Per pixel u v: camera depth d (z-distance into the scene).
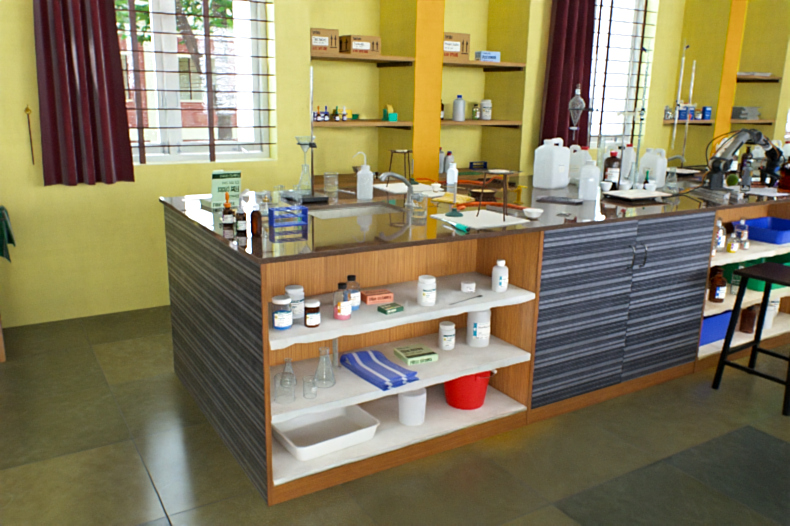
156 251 4.381
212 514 2.292
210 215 2.806
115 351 3.688
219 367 2.687
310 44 4.745
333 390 2.476
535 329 2.848
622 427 2.956
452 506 2.364
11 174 3.856
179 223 2.992
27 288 4.029
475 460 2.665
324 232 2.515
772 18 7.646
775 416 3.088
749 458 2.722
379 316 2.474
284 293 2.649
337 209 3.150
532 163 5.922
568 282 2.891
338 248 2.263
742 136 3.715
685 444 2.821
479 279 2.997
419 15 5.009
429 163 5.348
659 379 3.407
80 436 2.785
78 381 3.304
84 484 2.450
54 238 4.047
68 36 3.817
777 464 2.681
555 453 2.729
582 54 5.741
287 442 2.497
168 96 4.351
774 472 2.623
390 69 5.394
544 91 5.708
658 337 3.319
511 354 2.855
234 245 2.303
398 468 2.597
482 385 2.866
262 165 4.629
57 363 3.513
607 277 3.018
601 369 3.140
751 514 2.354
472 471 2.587
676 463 2.673
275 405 2.349
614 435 2.884
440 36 5.143
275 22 4.459
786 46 7.549
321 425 2.727
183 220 2.923
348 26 5.321
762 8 7.729
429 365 2.722
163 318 4.233
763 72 7.521
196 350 2.983
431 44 5.117
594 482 2.530
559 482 2.525
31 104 3.831
